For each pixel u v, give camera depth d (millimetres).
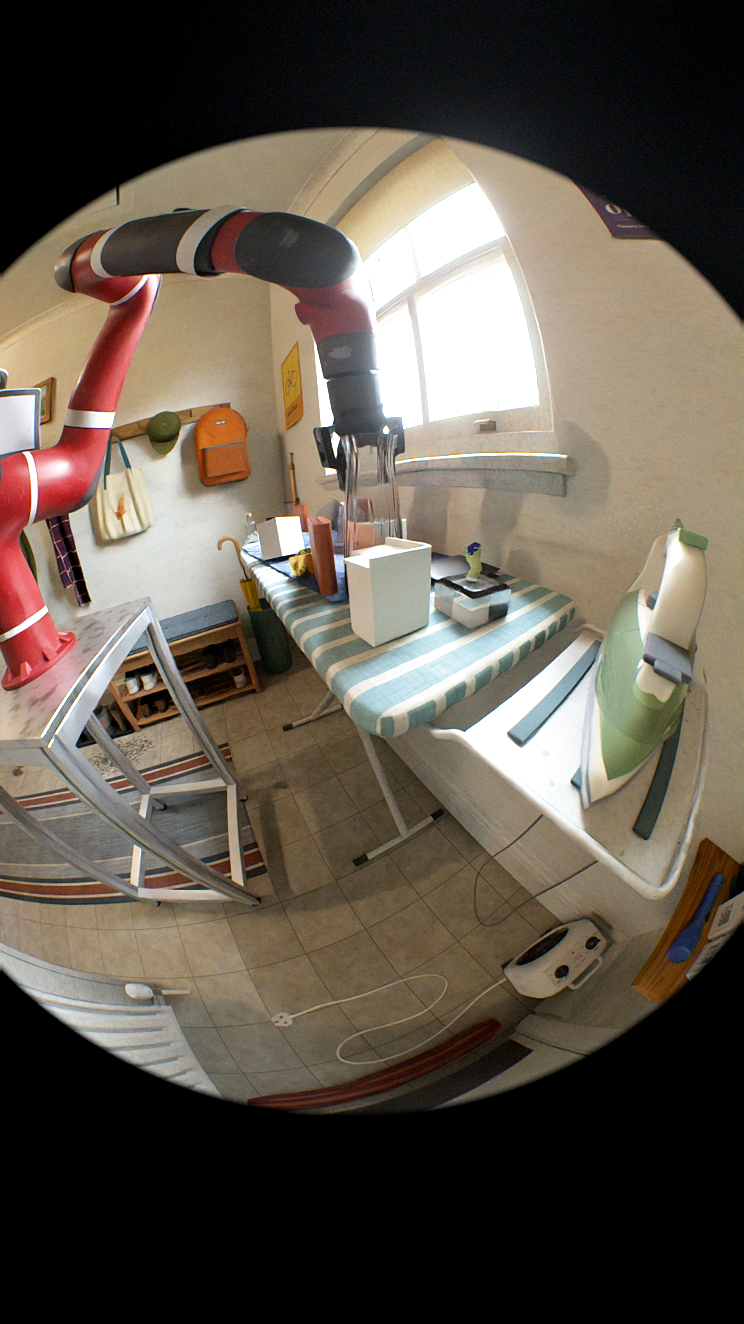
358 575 248
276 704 1475
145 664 1176
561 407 264
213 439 1104
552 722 173
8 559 215
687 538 79
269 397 1279
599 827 91
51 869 380
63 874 396
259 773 1072
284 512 1623
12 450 179
